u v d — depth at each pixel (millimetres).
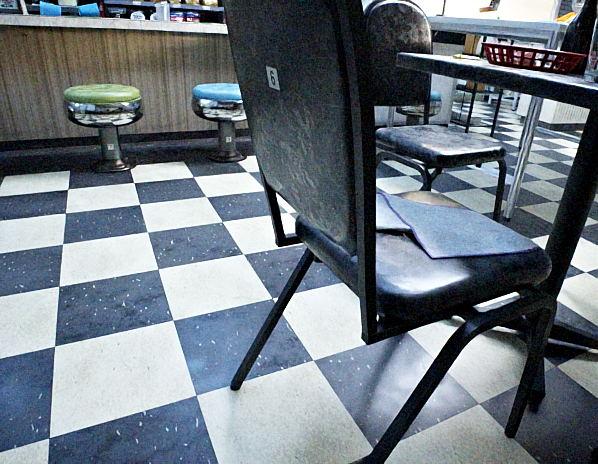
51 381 959
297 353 1127
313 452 864
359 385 1043
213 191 2105
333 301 1354
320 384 1035
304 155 521
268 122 593
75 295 1260
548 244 1120
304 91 456
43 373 978
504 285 666
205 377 1021
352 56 366
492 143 1490
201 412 928
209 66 2698
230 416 926
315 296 1370
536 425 967
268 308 1292
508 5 2845
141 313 1215
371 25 1467
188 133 2821
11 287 1264
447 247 719
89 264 1420
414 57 972
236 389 991
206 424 901
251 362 981
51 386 946
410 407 635
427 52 1647
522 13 2940
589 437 944
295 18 413
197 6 3763
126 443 839
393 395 1022
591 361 1185
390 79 1568
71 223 1677
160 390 971
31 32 2174
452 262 676
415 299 587
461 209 879
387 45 1524
